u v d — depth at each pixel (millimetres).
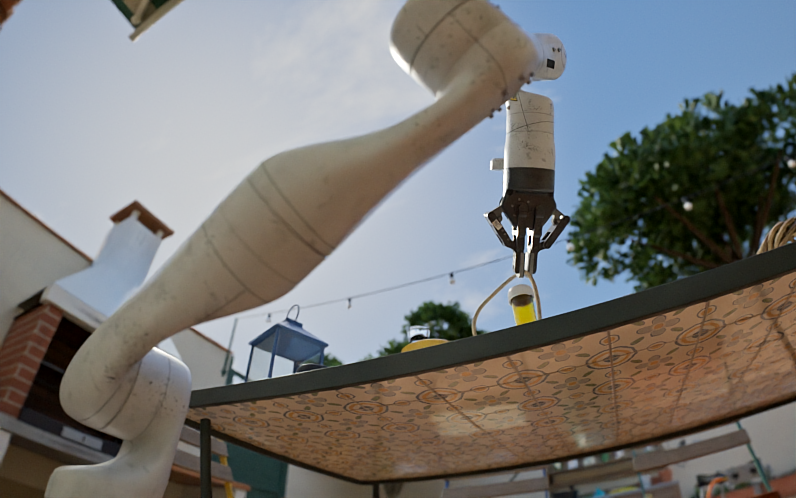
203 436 737
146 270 2741
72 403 280
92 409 279
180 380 344
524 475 4311
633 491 3267
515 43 280
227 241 283
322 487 4165
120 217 2858
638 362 587
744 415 908
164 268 300
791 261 386
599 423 840
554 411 749
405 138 288
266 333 935
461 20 279
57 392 2056
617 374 619
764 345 574
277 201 281
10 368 1594
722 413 891
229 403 676
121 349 282
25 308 2097
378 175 292
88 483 245
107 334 294
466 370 583
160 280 294
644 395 713
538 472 4260
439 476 1227
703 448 1151
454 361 533
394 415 741
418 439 877
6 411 1434
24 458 1804
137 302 296
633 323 490
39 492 1802
